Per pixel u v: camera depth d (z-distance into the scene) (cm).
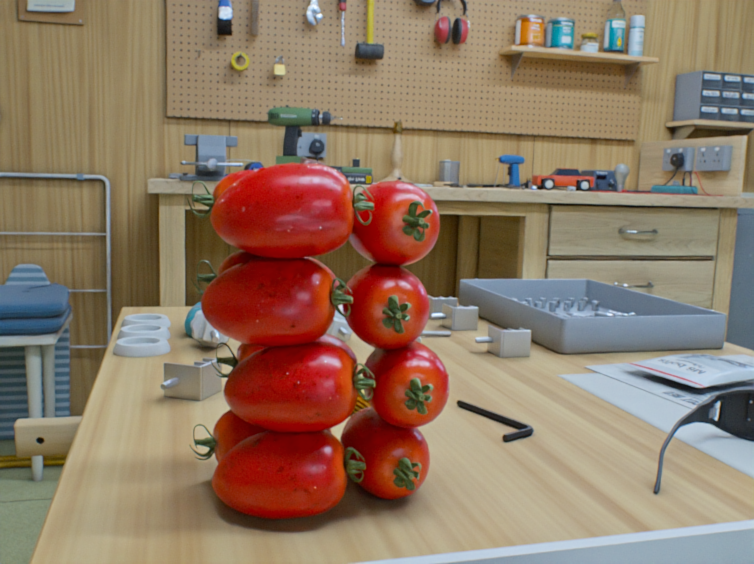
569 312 100.6
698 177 261.0
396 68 283.8
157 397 59.8
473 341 84.8
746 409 54.0
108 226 264.0
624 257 252.6
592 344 80.0
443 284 303.7
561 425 56.0
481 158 300.3
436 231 39.4
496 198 231.3
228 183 40.3
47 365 242.4
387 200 38.4
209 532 37.5
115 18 258.8
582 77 303.8
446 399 39.9
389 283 38.5
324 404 36.6
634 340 81.3
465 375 69.7
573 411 59.6
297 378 36.7
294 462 37.4
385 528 38.5
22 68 253.5
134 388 62.1
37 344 211.6
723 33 320.7
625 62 301.6
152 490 42.2
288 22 271.3
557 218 242.0
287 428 37.7
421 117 289.0
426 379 38.8
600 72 305.6
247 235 35.9
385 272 39.4
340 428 53.8
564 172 257.9
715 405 53.0
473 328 91.3
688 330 82.9
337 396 36.8
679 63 317.3
